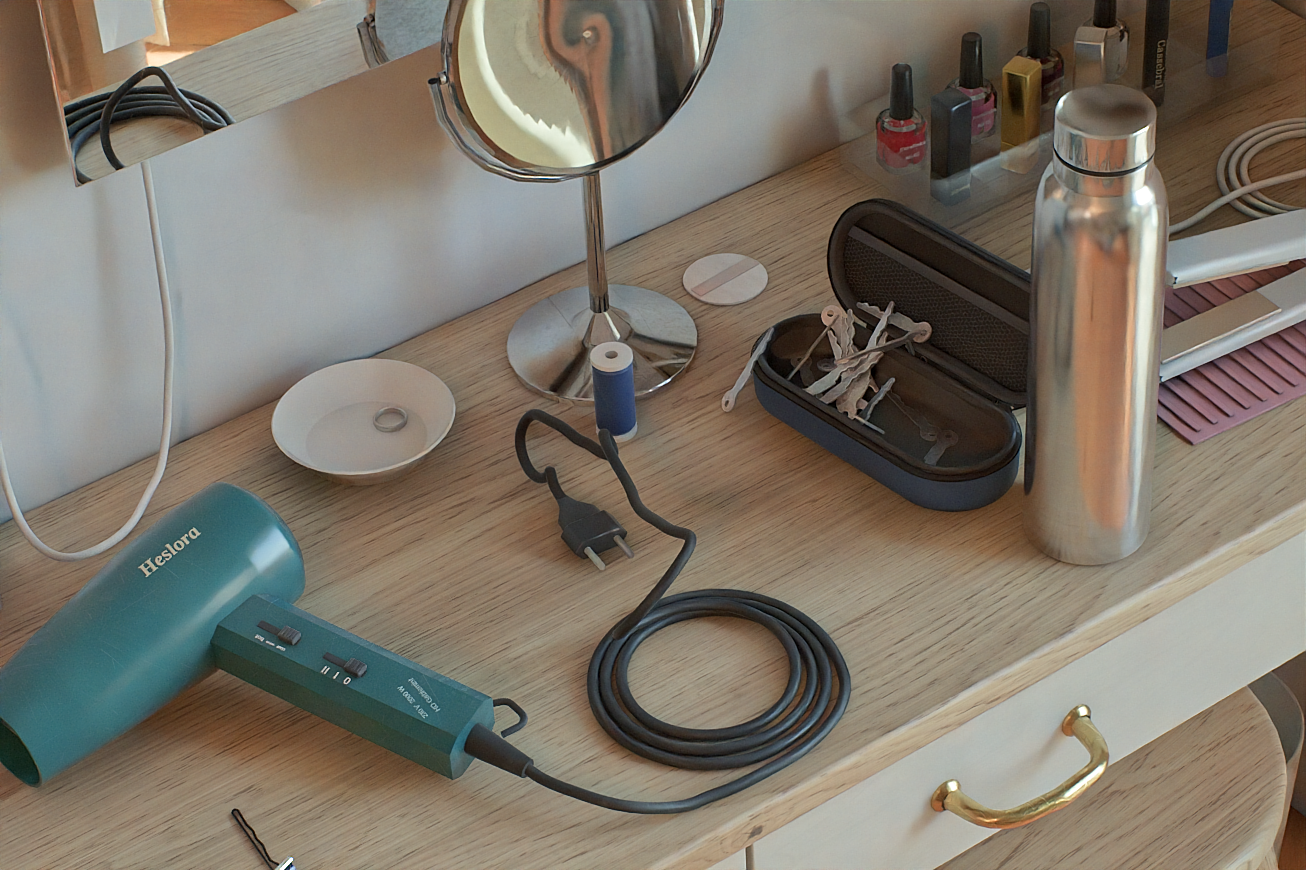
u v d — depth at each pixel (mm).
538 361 1889
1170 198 2008
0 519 1811
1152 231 1602
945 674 1668
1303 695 2547
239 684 1689
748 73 1998
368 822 1602
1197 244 1826
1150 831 1998
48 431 1801
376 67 1813
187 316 1820
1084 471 1689
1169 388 1847
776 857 1646
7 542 1793
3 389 1766
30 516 1810
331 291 1877
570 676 1681
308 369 1897
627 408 1826
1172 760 2048
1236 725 2068
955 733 1689
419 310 1928
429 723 1601
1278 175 2023
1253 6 2189
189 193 1776
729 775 1616
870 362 1842
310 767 1636
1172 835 1993
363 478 1801
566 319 1911
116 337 1796
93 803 1623
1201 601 1772
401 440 1843
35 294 1747
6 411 1775
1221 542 1741
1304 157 2038
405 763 1635
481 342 1922
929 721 1648
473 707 1607
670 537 1768
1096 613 1700
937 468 1754
